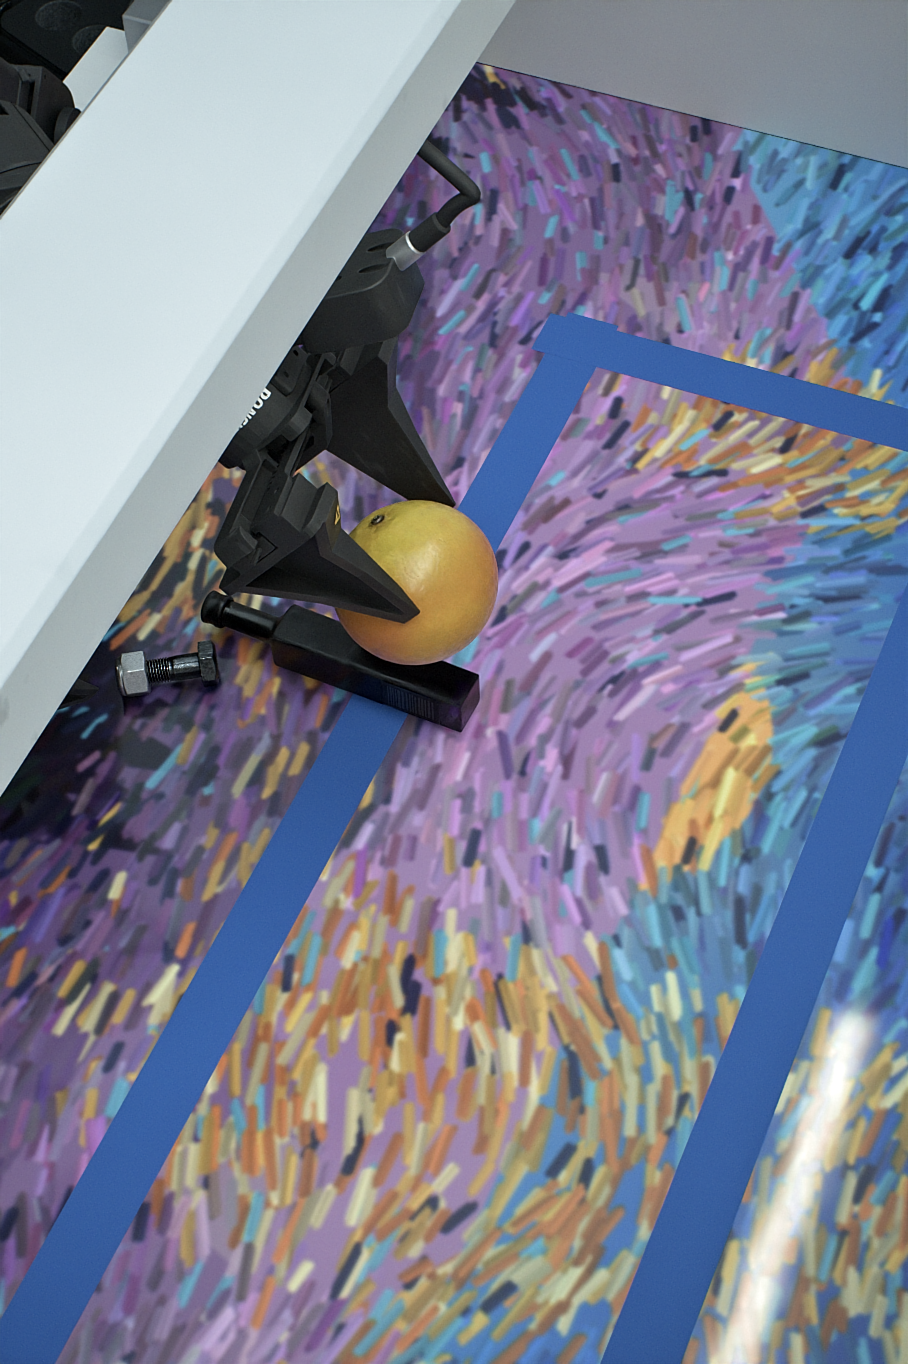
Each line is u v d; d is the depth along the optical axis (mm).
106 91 297
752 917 1165
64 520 254
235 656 1274
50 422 263
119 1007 1146
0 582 249
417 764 1227
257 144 290
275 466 994
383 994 1145
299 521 957
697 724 1237
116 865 1195
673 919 1166
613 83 1537
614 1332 1039
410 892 1180
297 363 996
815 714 1239
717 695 1248
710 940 1158
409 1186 1084
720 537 1314
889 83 1449
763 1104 1103
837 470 1341
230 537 951
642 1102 1106
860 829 1194
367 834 1202
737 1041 1124
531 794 1214
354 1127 1103
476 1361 1033
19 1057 1131
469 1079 1116
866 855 1185
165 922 1174
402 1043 1129
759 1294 1048
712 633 1273
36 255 279
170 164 289
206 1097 1115
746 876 1180
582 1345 1036
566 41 1526
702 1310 1044
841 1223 1067
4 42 2502
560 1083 1113
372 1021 1137
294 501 960
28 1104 1116
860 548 1306
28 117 928
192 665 1250
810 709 1241
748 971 1147
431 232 932
